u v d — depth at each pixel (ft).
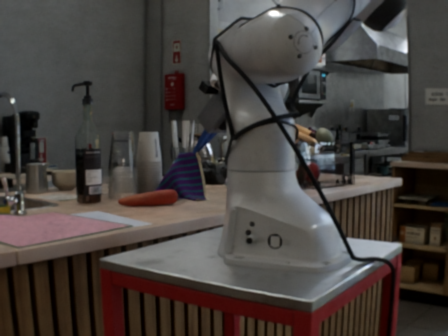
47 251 3.273
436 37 12.060
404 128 22.650
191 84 13.500
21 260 3.135
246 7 17.537
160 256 2.960
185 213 4.469
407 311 11.180
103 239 3.598
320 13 2.831
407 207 11.630
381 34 20.366
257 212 2.794
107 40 13.558
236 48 2.804
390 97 26.016
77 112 13.060
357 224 6.486
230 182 2.934
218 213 4.469
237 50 2.796
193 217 4.283
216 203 5.012
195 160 5.296
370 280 2.778
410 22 12.455
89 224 3.918
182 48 13.618
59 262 3.474
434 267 11.976
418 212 12.707
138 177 5.538
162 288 2.656
